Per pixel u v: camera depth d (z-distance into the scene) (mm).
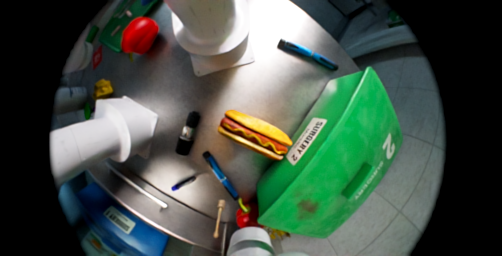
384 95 140
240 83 233
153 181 288
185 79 223
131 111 191
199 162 278
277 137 222
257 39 208
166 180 288
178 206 295
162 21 173
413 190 121
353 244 191
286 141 226
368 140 162
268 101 247
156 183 290
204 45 144
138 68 202
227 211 329
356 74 154
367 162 176
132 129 182
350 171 177
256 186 287
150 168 276
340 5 701
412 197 116
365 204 230
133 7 134
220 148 271
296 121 263
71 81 149
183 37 138
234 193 292
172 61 208
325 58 209
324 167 169
